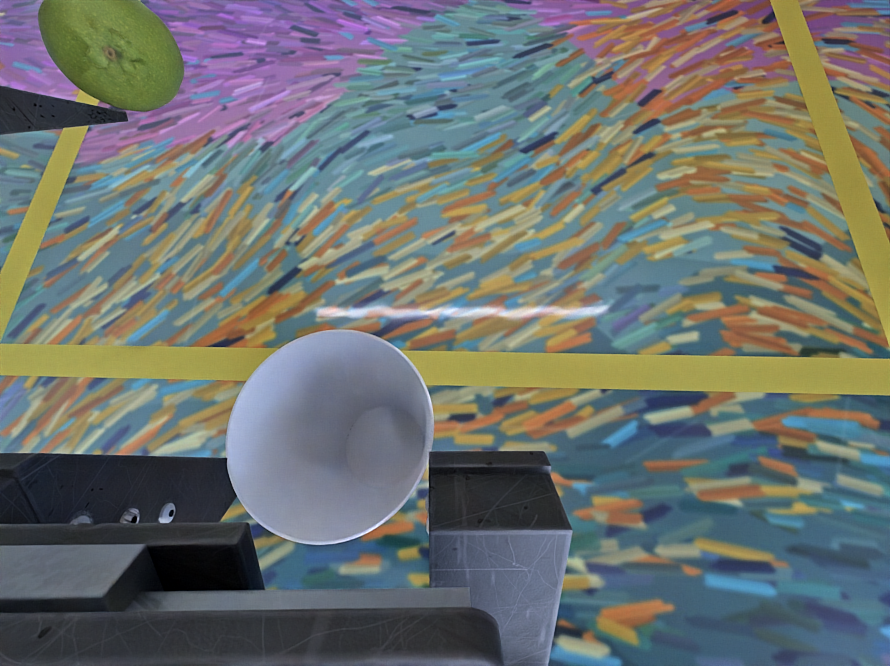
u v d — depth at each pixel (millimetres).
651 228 302
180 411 275
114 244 325
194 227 326
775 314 274
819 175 309
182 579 60
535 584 69
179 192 339
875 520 230
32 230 334
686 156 322
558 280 292
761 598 221
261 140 353
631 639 218
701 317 276
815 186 306
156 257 318
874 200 299
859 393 254
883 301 273
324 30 396
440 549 66
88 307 306
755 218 300
